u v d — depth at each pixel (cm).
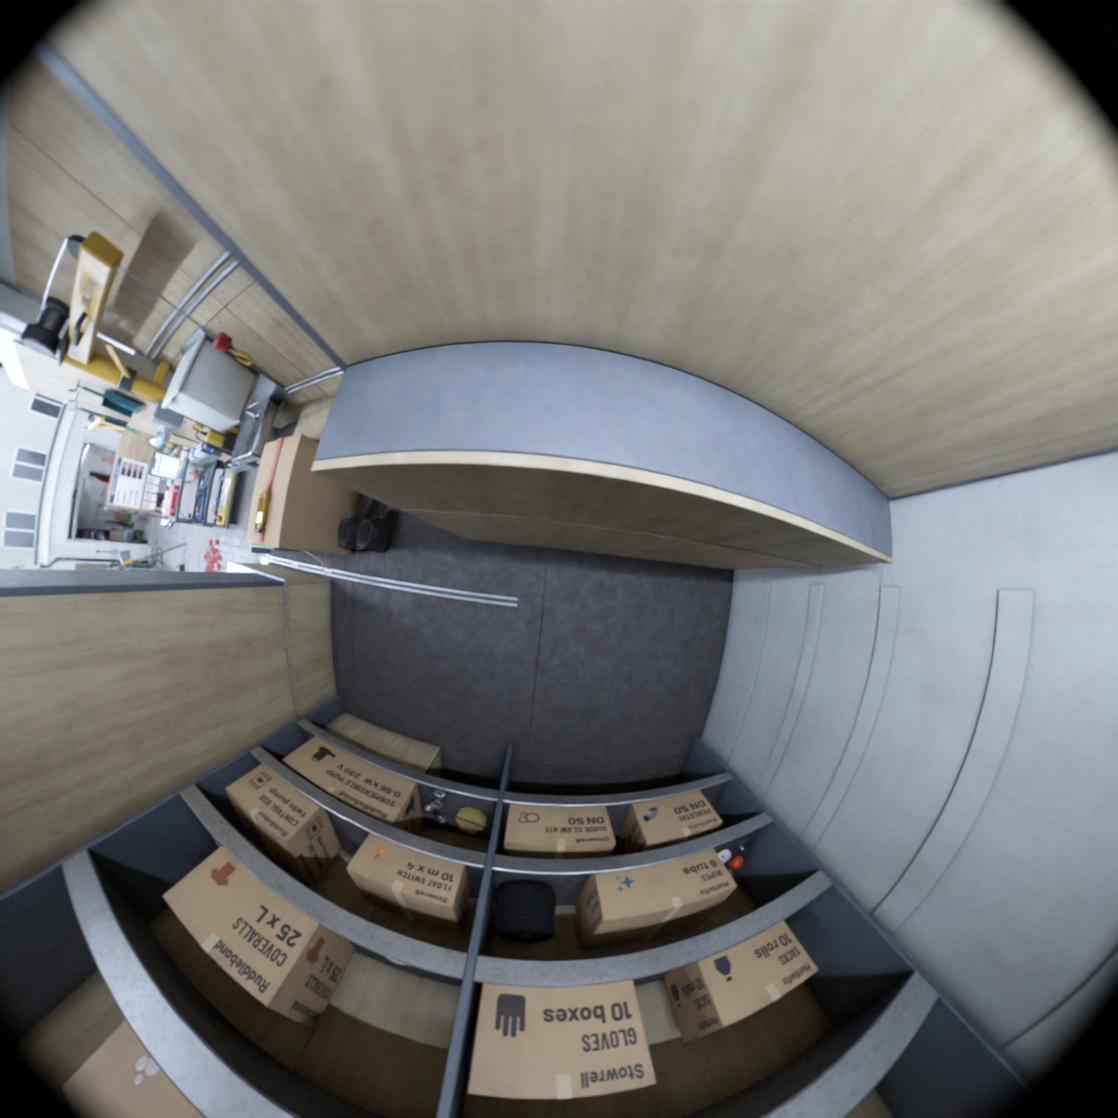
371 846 37.7
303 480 72.7
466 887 39.8
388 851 38.5
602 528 53.5
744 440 25.3
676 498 27.8
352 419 25.3
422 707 110.5
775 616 78.8
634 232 9.6
